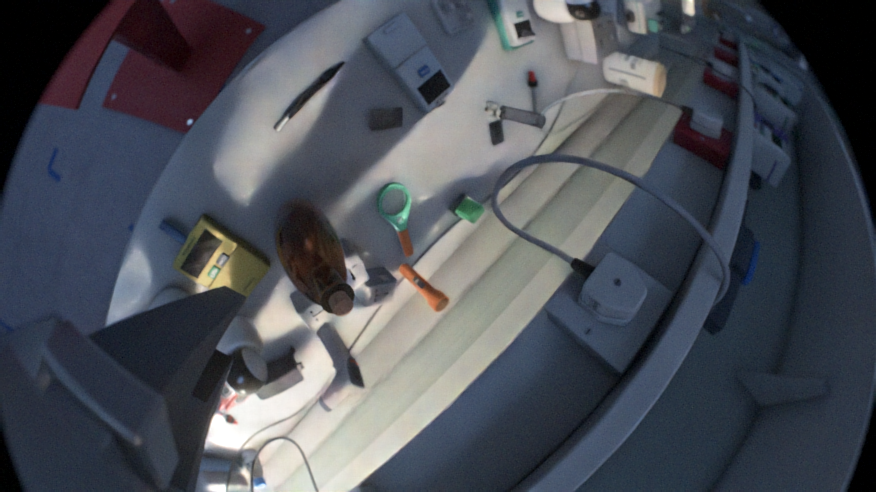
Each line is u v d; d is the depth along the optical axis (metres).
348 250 0.375
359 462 0.530
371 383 0.565
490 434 0.214
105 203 0.412
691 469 0.254
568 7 0.210
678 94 0.456
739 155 0.123
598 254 0.197
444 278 0.577
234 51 0.452
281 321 0.417
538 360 0.219
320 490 0.545
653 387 0.133
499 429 0.212
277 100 0.211
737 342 0.273
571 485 0.136
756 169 0.212
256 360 0.305
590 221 0.492
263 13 0.400
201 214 0.233
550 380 0.208
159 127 0.447
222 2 0.253
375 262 0.476
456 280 0.562
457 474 0.212
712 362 0.295
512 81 0.370
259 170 0.255
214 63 0.435
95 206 0.374
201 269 0.252
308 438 0.591
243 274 0.300
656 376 0.134
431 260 0.567
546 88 0.419
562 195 0.542
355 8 0.170
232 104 0.179
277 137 0.243
